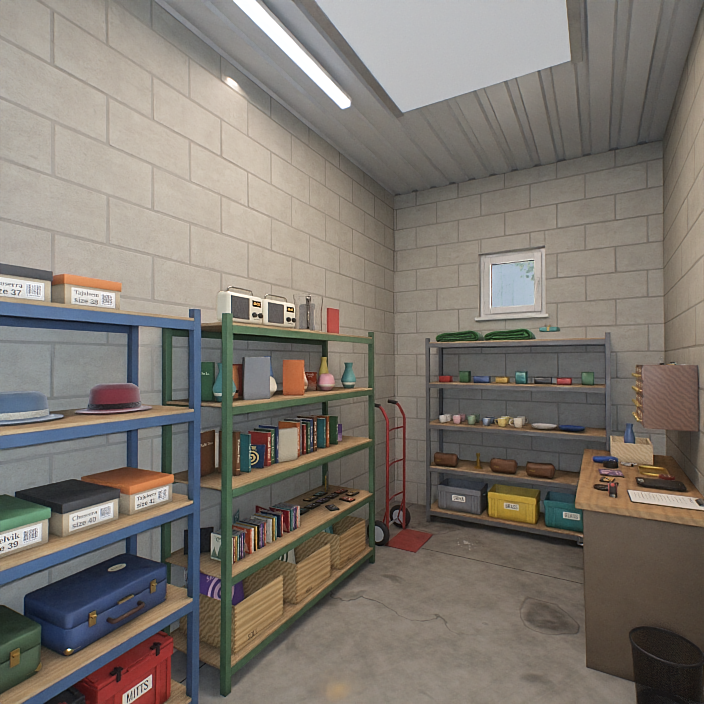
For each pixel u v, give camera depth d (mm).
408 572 3122
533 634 2421
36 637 1392
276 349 3009
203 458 2214
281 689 2020
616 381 3746
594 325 3832
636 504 2140
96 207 1945
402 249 4722
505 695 1983
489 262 4333
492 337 3925
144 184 2151
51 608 1510
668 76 2821
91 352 1918
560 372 3956
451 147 3750
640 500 2187
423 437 4581
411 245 4672
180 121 2340
